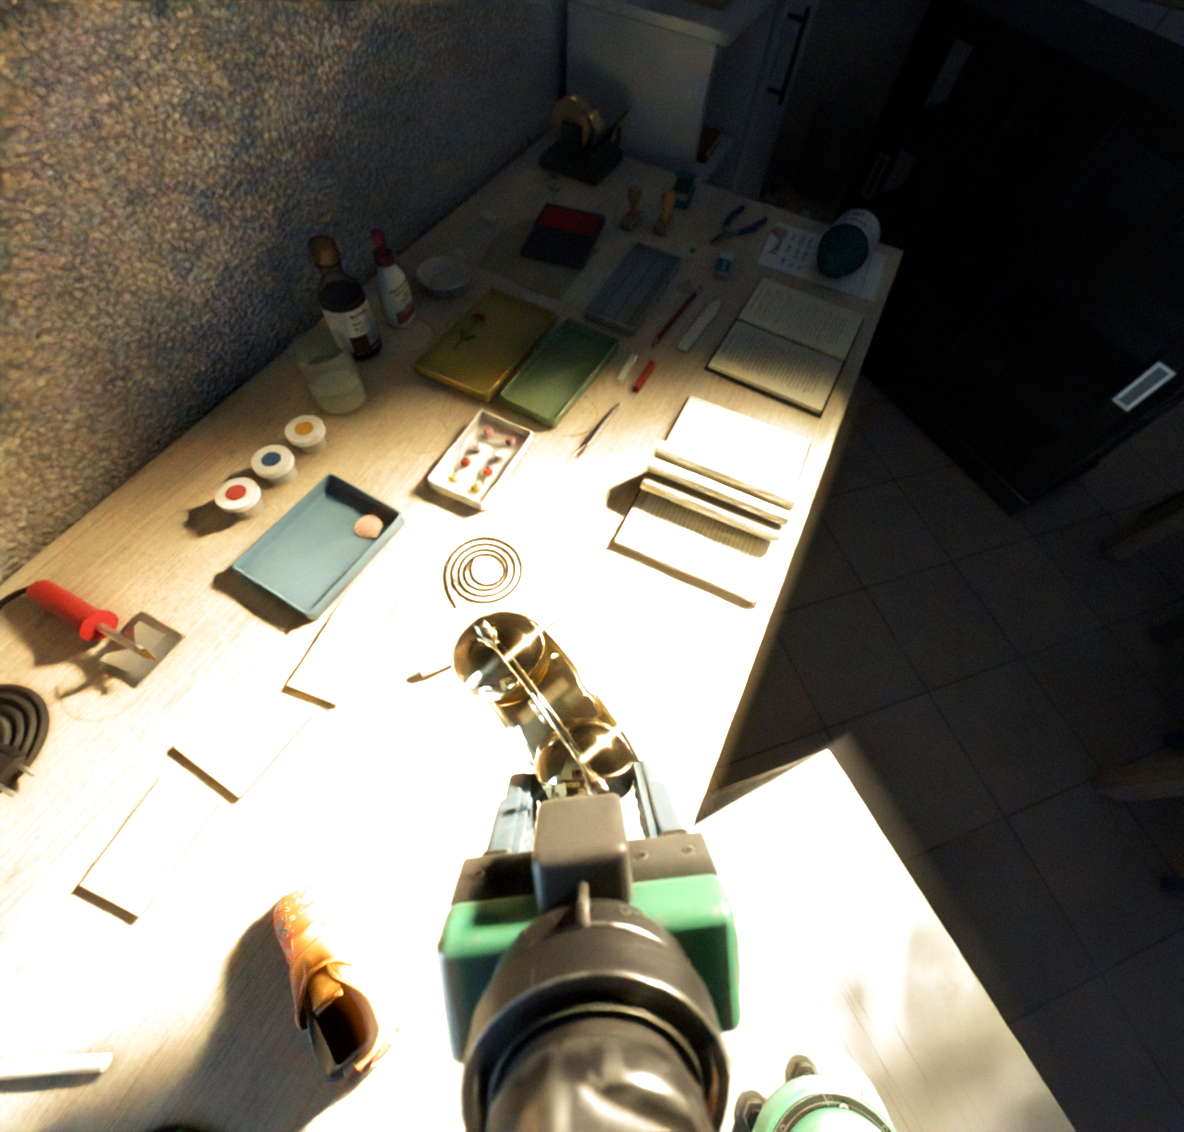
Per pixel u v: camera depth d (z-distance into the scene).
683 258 0.912
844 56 2.283
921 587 1.514
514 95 0.969
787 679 1.355
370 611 0.566
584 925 0.122
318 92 0.649
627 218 0.936
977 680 1.391
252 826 0.470
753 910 0.503
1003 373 1.526
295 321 0.757
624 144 1.097
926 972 0.489
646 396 0.754
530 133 1.059
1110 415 1.343
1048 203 1.287
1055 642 1.461
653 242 0.933
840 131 2.216
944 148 1.464
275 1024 0.409
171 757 0.492
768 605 0.611
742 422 0.726
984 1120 0.443
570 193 0.988
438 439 0.691
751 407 0.759
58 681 0.516
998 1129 0.441
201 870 0.452
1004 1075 0.458
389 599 0.574
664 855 0.160
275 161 0.638
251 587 0.576
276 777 0.490
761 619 0.602
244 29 0.553
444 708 0.530
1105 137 1.162
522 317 0.810
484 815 0.487
